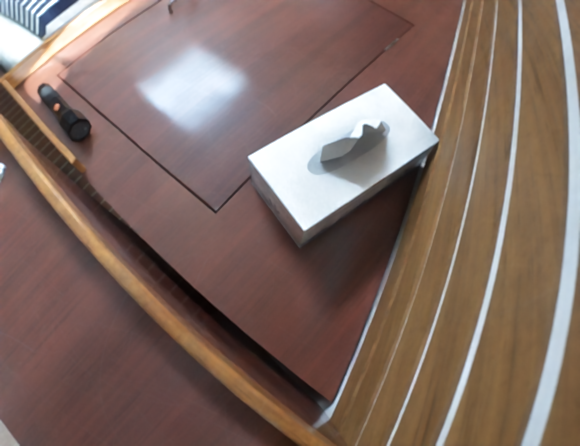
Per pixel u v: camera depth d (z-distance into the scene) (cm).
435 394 16.3
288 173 37.8
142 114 47.7
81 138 45.3
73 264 24.3
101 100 48.4
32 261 24.1
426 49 55.7
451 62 54.1
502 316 13.7
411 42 56.0
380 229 43.8
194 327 23.6
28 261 24.1
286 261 41.8
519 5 25.9
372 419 22.9
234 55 52.2
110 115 47.5
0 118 25.6
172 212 43.0
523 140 17.8
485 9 38.7
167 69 50.7
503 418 10.4
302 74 51.4
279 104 49.2
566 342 9.1
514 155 19.2
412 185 46.1
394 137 40.2
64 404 20.9
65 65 50.8
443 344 18.2
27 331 22.4
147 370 22.3
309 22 55.9
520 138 18.2
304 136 39.4
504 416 10.4
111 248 23.6
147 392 21.8
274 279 41.1
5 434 19.5
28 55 47.3
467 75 37.6
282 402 22.5
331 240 43.0
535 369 10.0
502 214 18.2
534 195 14.7
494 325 14.0
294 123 48.2
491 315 14.6
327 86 50.9
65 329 22.7
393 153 39.4
